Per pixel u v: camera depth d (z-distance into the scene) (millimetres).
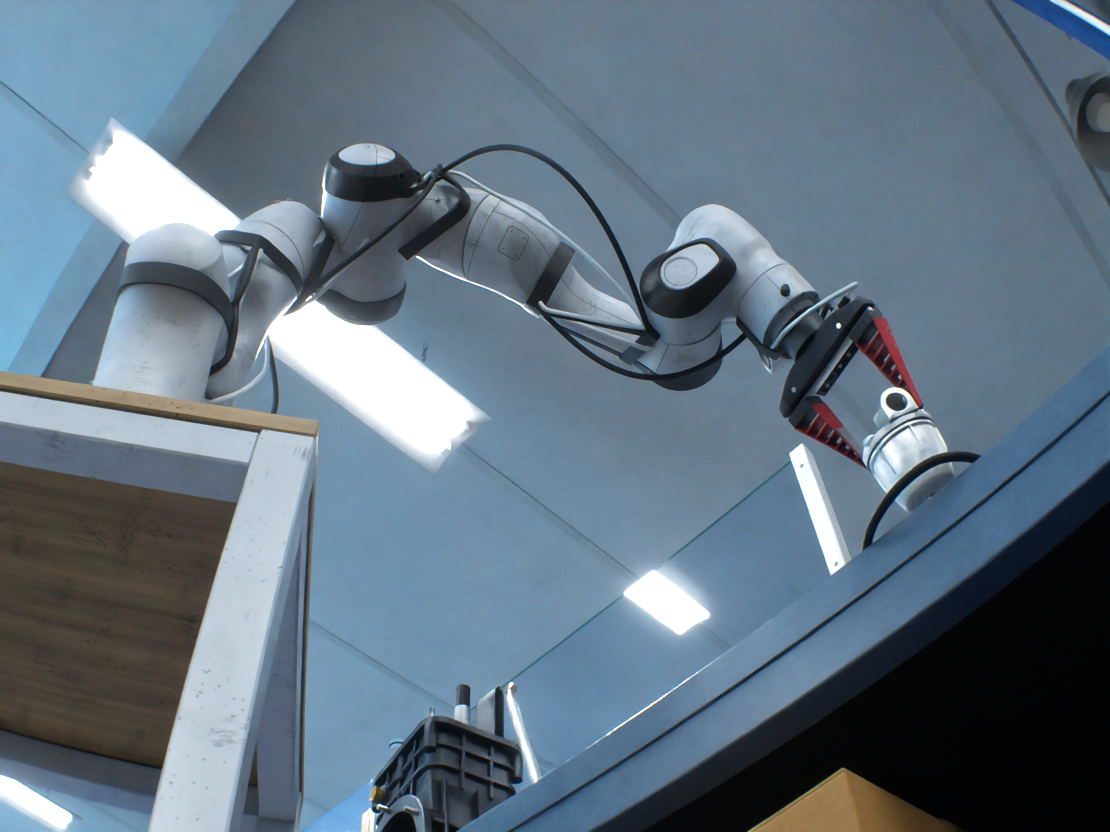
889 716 655
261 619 442
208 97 2736
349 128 3084
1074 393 522
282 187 3189
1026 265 3414
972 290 3477
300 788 755
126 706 696
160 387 789
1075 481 492
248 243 989
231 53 2663
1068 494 493
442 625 4381
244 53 2667
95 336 3478
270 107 3025
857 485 3997
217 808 359
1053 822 781
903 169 3200
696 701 642
